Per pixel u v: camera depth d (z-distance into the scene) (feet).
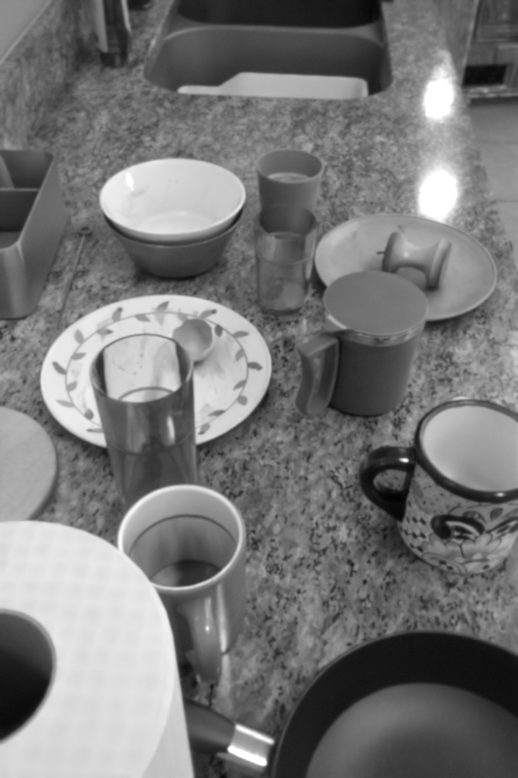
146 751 0.639
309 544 1.870
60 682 0.680
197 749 1.388
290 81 4.724
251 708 1.578
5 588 0.747
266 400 2.228
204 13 5.802
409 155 3.328
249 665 1.645
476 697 1.583
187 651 1.589
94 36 3.963
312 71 4.874
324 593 1.773
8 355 2.357
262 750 1.414
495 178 9.212
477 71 10.364
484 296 2.514
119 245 2.799
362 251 2.746
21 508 1.878
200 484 2.000
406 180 3.169
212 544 1.725
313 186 2.636
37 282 2.513
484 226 2.921
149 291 2.600
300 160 2.762
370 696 1.582
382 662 1.569
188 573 1.779
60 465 2.041
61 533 0.795
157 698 0.671
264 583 1.790
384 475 2.029
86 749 0.639
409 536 1.842
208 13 5.831
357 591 1.777
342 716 1.552
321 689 1.500
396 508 1.826
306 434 2.133
